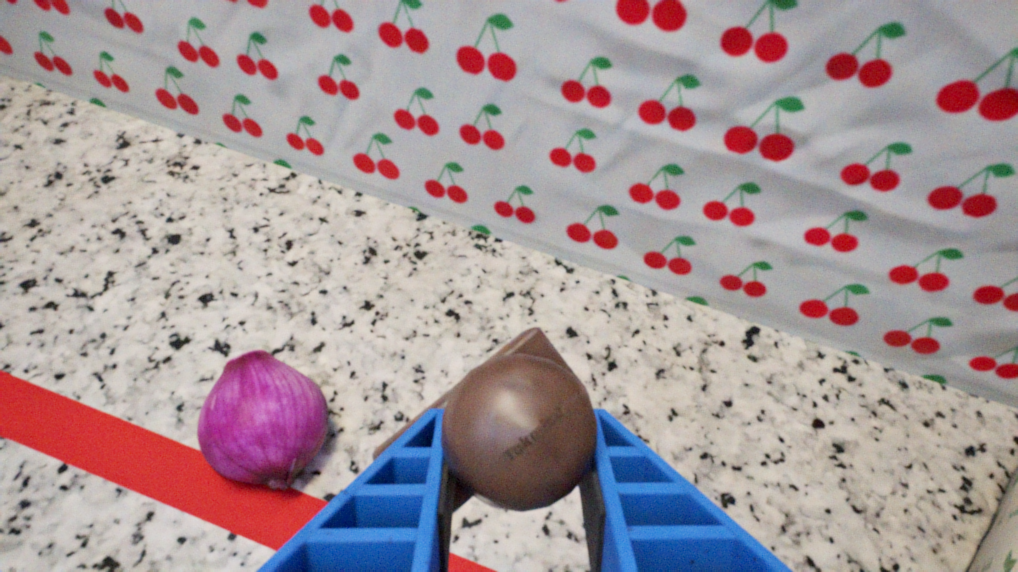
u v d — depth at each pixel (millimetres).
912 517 443
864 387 505
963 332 476
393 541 109
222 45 514
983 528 443
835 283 482
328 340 480
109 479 402
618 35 408
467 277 530
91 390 436
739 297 520
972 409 503
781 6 367
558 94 449
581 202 506
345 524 119
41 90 615
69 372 443
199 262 511
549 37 423
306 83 513
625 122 447
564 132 468
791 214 455
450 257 542
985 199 405
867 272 467
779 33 377
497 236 560
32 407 425
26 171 550
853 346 517
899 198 422
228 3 485
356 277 518
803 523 432
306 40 485
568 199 508
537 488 117
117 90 588
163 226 530
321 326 486
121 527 386
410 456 131
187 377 449
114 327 468
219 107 561
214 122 576
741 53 391
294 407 385
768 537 423
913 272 455
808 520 433
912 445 477
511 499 117
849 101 390
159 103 582
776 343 522
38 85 618
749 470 451
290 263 520
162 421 428
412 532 111
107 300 481
